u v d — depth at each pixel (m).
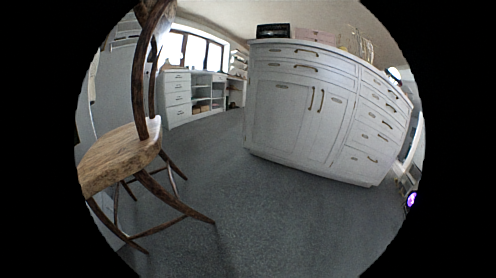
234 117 1.932
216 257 0.193
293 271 0.120
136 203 0.251
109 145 0.083
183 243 0.207
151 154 0.125
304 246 0.230
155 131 0.170
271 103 0.606
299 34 0.336
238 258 0.204
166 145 0.865
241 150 0.941
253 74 0.569
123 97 0.568
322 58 0.341
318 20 0.614
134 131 0.168
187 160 0.726
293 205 0.460
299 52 0.389
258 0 0.504
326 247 0.180
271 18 1.013
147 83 0.896
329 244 0.189
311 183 0.602
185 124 1.452
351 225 0.222
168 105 1.054
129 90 0.631
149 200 0.323
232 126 1.483
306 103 0.501
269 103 0.612
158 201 0.349
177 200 0.204
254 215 0.413
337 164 0.520
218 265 0.158
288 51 0.415
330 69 0.345
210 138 1.099
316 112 0.491
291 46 0.387
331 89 0.393
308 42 0.319
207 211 0.399
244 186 0.583
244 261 0.192
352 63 0.244
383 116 0.222
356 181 0.491
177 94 1.126
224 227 0.338
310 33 0.297
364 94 0.278
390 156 0.212
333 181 0.592
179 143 0.935
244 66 3.150
